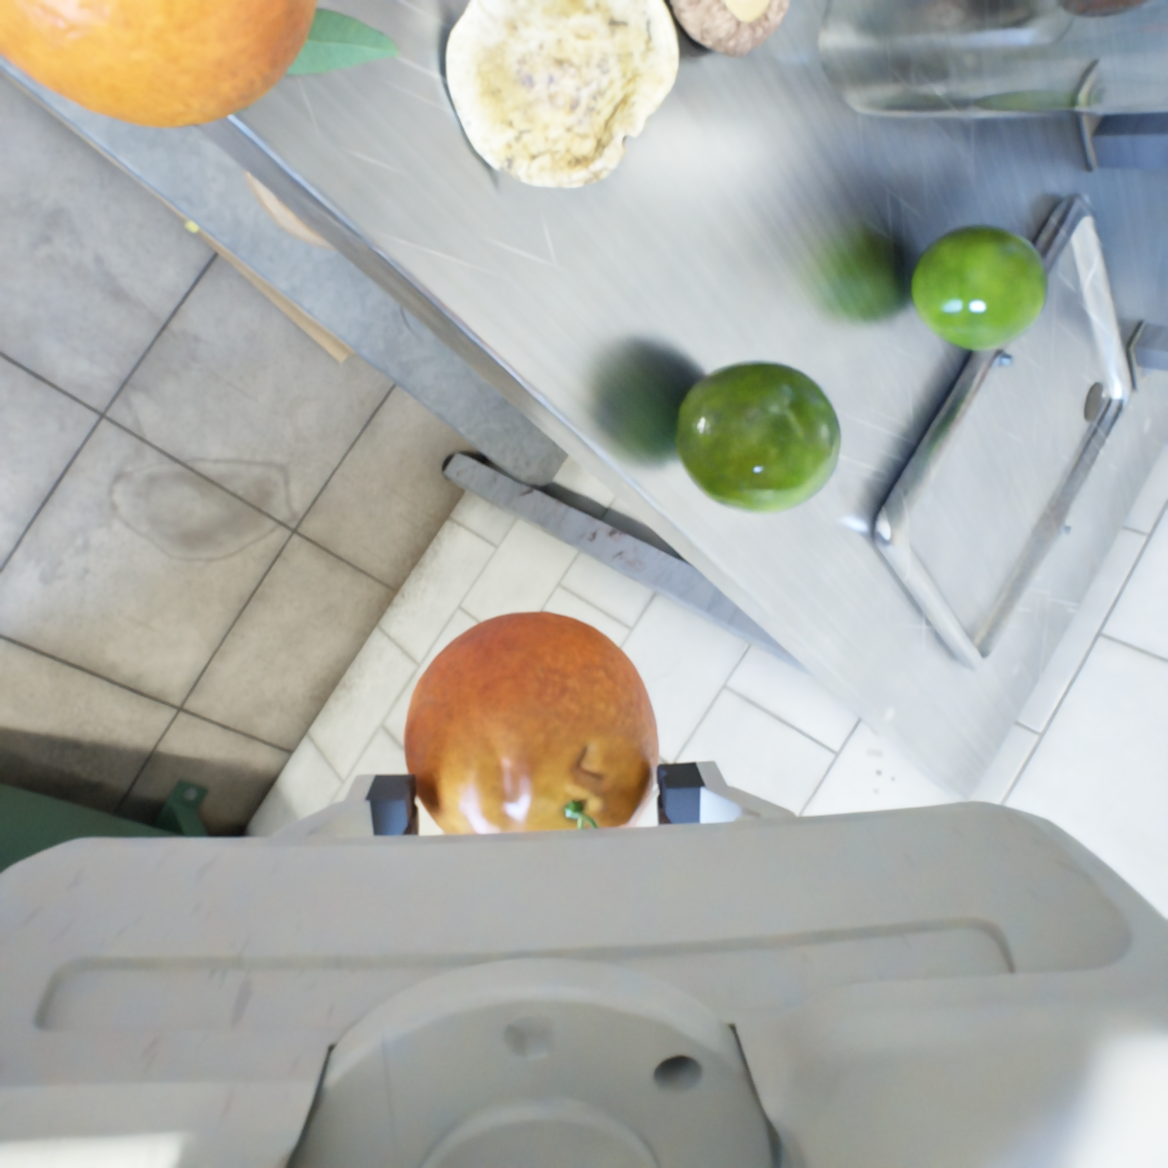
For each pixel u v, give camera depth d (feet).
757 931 0.409
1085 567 2.143
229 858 0.477
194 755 3.844
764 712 2.713
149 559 3.430
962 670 1.836
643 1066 0.316
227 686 3.840
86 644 3.372
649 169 0.889
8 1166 0.281
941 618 1.572
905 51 1.072
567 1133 0.311
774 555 1.253
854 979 0.380
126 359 3.118
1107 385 1.811
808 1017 0.312
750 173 0.978
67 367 2.995
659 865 0.471
